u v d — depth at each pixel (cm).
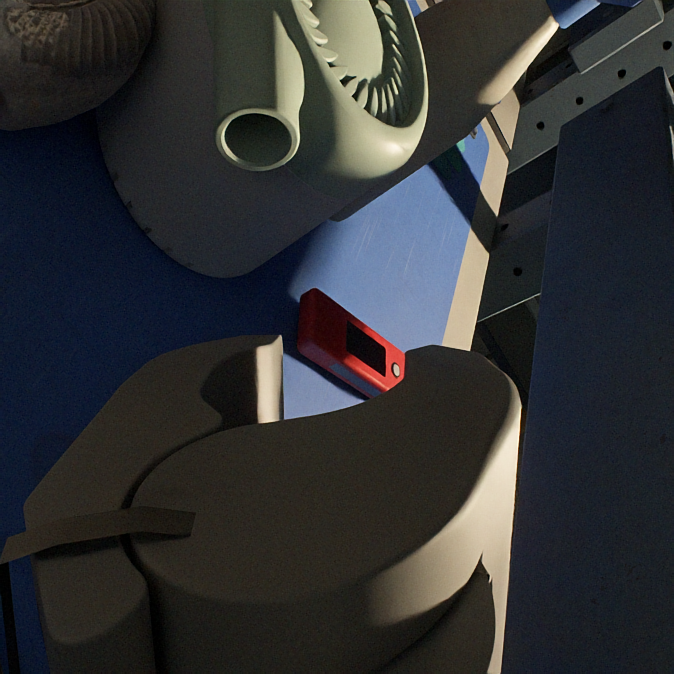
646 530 28.0
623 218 43.4
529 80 360.2
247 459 10.1
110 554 8.0
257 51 20.7
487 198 62.5
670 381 32.1
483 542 10.2
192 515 8.7
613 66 71.7
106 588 7.4
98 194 28.3
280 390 18.6
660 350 33.9
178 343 29.5
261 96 20.1
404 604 8.2
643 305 36.9
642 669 24.4
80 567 7.8
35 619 21.9
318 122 23.0
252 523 8.6
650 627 25.2
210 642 7.5
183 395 12.2
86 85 23.0
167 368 13.5
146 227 29.4
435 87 33.5
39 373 24.2
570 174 52.1
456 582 9.2
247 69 20.4
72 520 8.3
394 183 38.2
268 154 22.4
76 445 10.5
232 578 7.6
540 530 31.8
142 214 28.1
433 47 33.5
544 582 29.8
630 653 25.1
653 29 68.4
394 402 12.0
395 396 12.2
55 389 24.5
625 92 54.5
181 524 8.5
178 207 27.2
